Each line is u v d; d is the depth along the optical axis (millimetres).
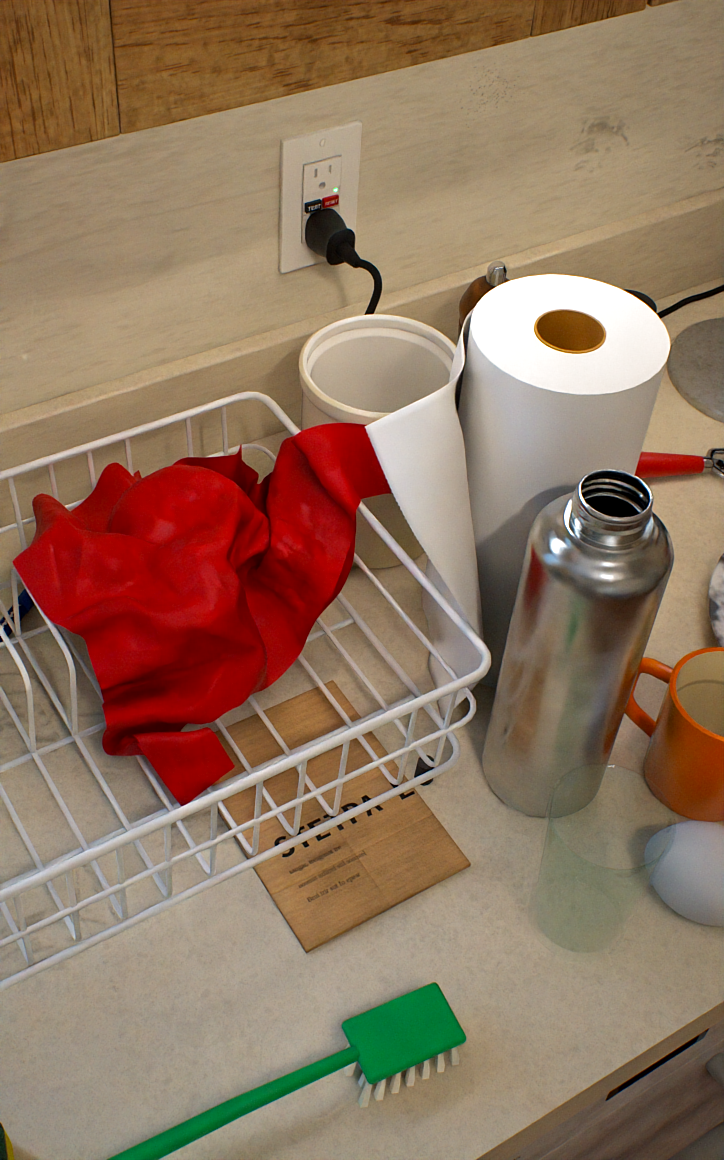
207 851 875
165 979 812
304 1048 787
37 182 905
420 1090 774
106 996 803
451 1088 776
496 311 832
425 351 1025
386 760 842
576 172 1183
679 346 1273
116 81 520
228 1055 782
